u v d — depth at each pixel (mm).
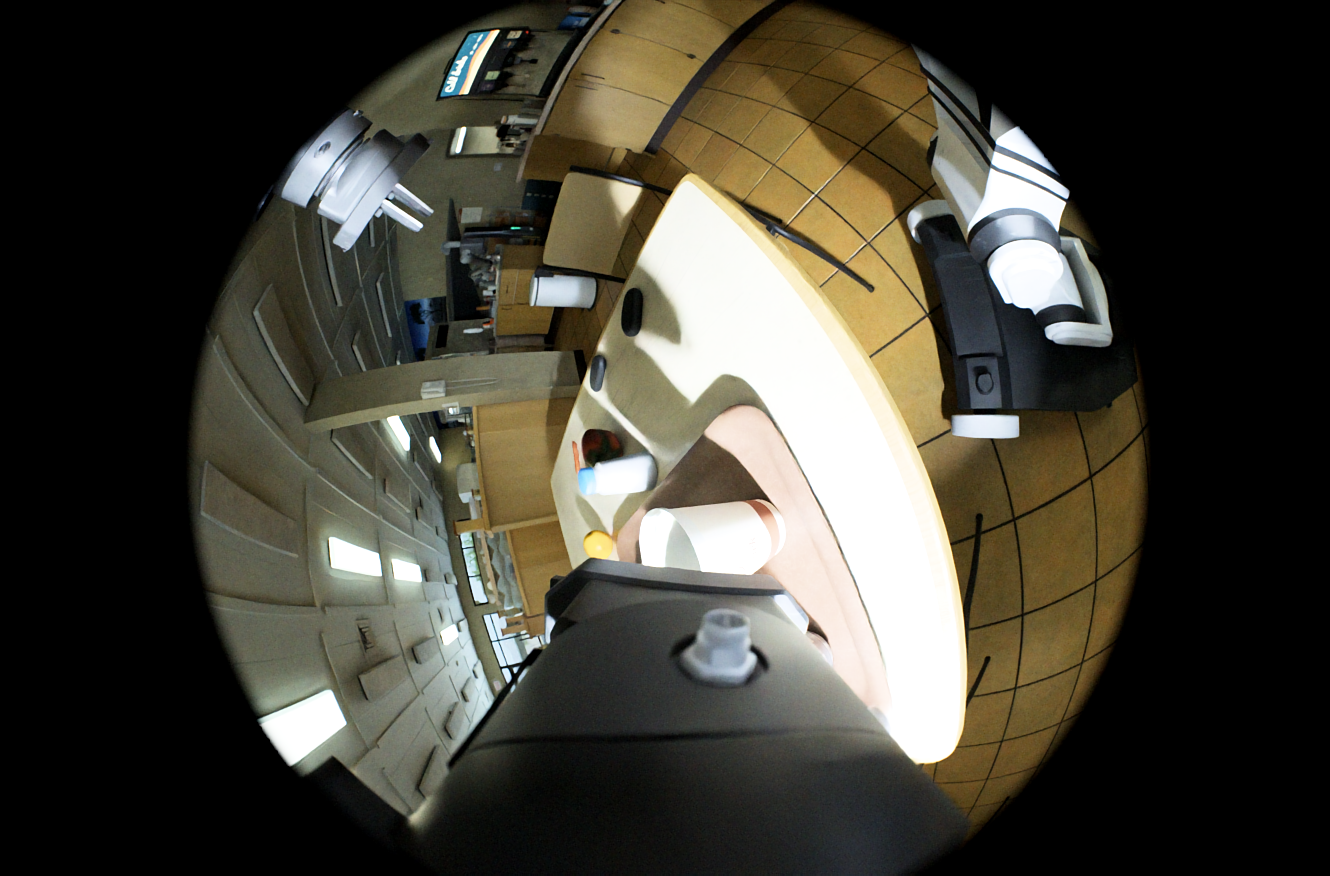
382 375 1834
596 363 567
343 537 1853
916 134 282
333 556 1498
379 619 2150
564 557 4076
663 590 116
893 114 286
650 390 443
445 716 2667
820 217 759
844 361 199
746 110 758
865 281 678
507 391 2430
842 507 217
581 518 873
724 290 288
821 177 680
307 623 812
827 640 228
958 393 449
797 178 760
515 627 3389
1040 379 256
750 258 250
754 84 621
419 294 4152
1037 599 304
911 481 166
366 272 2051
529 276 2839
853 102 366
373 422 3091
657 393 428
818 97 457
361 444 2637
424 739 1687
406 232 2786
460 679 4306
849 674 204
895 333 681
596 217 673
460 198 2849
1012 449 423
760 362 269
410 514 4553
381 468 3336
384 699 1426
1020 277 101
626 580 119
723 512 238
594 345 2648
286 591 683
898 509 176
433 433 7834
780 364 250
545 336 4533
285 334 721
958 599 140
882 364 742
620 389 529
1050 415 298
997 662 374
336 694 742
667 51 519
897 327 670
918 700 140
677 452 405
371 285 2358
